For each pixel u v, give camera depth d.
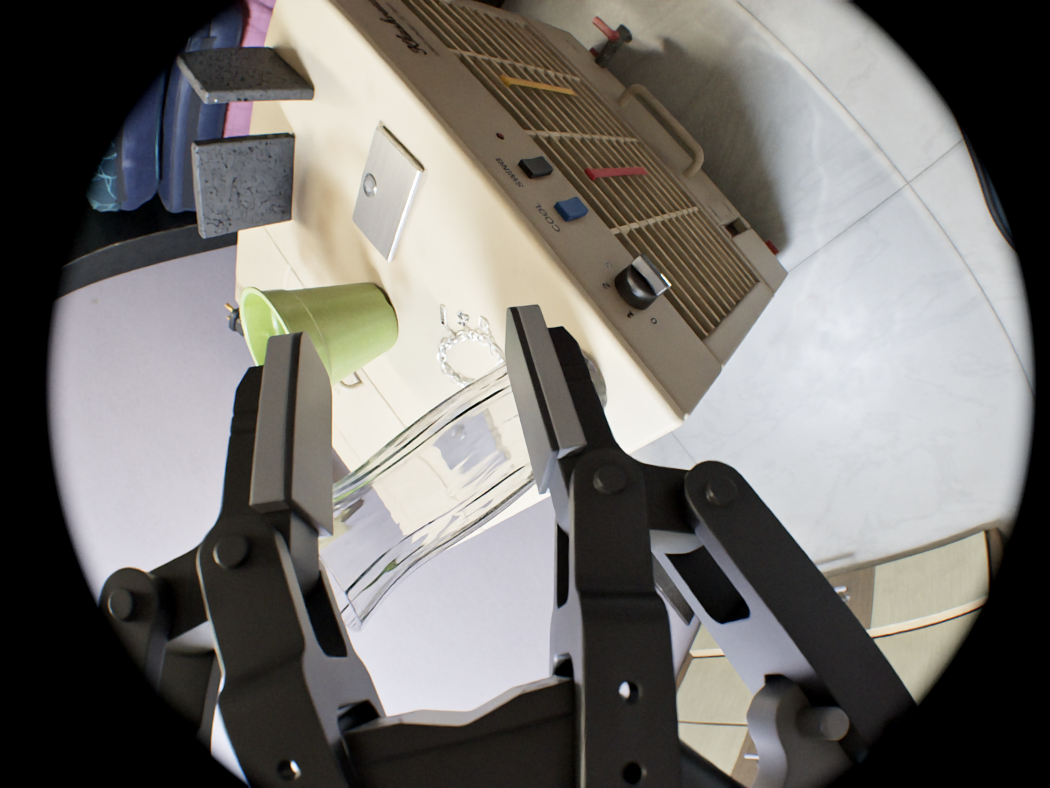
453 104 0.320
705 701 0.785
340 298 0.372
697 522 0.069
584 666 0.050
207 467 0.646
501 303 0.327
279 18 0.346
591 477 0.070
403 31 0.342
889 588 0.683
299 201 0.441
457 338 0.365
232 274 0.822
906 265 0.576
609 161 0.451
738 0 0.555
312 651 0.053
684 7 0.602
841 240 0.618
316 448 0.081
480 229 0.310
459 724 0.052
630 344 0.290
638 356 0.290
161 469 0.605
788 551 0.066
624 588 0.060
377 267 0.402
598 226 0.347
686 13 0.605
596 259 0.319
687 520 0.072
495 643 0.764
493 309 0.335
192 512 0.605
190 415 0.666
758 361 0.772
